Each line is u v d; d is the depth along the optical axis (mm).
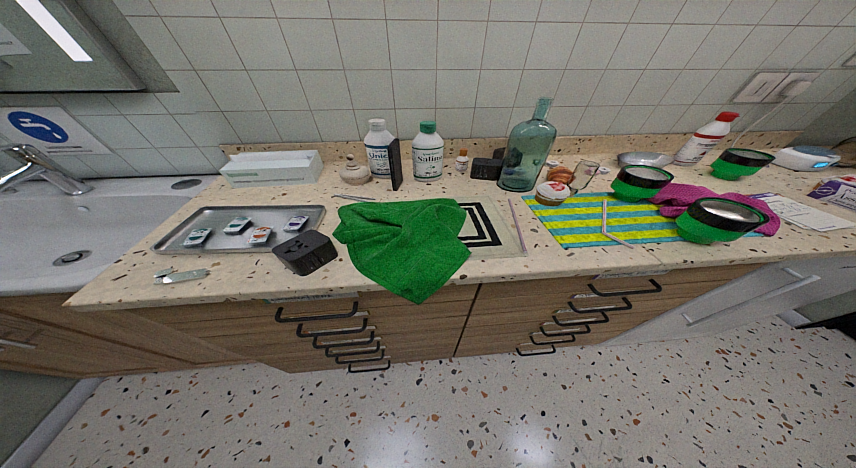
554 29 536
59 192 649
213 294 355
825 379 977
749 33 577
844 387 955
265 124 637
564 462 781
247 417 867
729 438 830
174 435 827
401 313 528
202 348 764
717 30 566
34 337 531
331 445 809
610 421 865
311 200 560
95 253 642
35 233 685
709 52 601
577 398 920
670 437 831
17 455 740
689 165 720
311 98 599
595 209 532
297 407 891
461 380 965
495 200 566
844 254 452
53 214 664
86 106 567
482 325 649
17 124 581
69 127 597
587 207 538
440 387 946
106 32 478
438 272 385
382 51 538
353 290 383
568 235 461
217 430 838
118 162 680
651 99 681
